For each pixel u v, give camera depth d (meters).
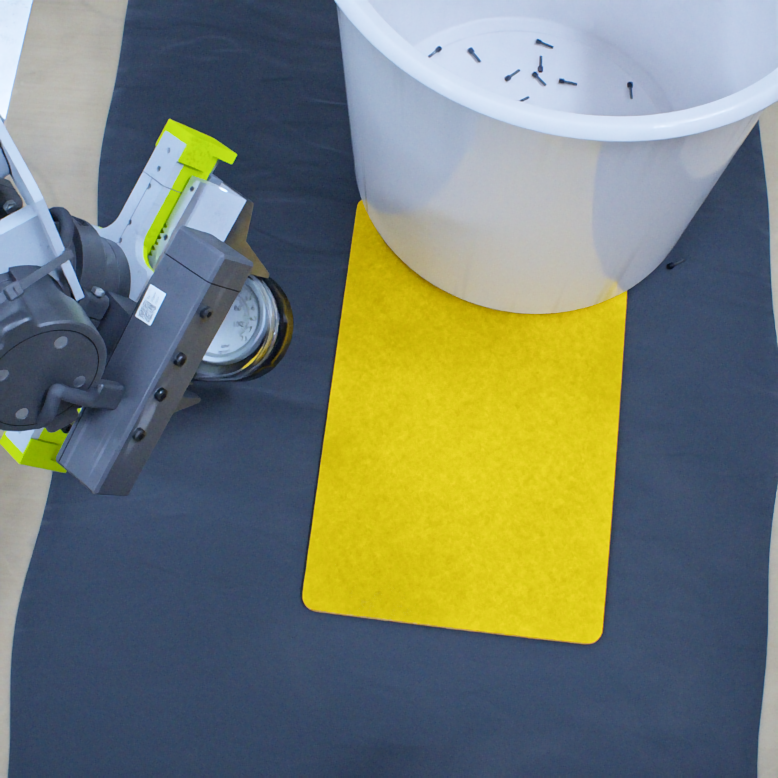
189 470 0.901
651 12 0.968
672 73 0.985
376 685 0.859
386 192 0.882
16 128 0.981
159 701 0.850
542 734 0.852
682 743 0.851
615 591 0.885
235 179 0.973
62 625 0.863
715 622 0.879
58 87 0.994
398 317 0.938
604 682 0.864
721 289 0.958
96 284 0.729
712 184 0.849
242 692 0.854
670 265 0.959
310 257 0.955
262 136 0.985
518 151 0.738
